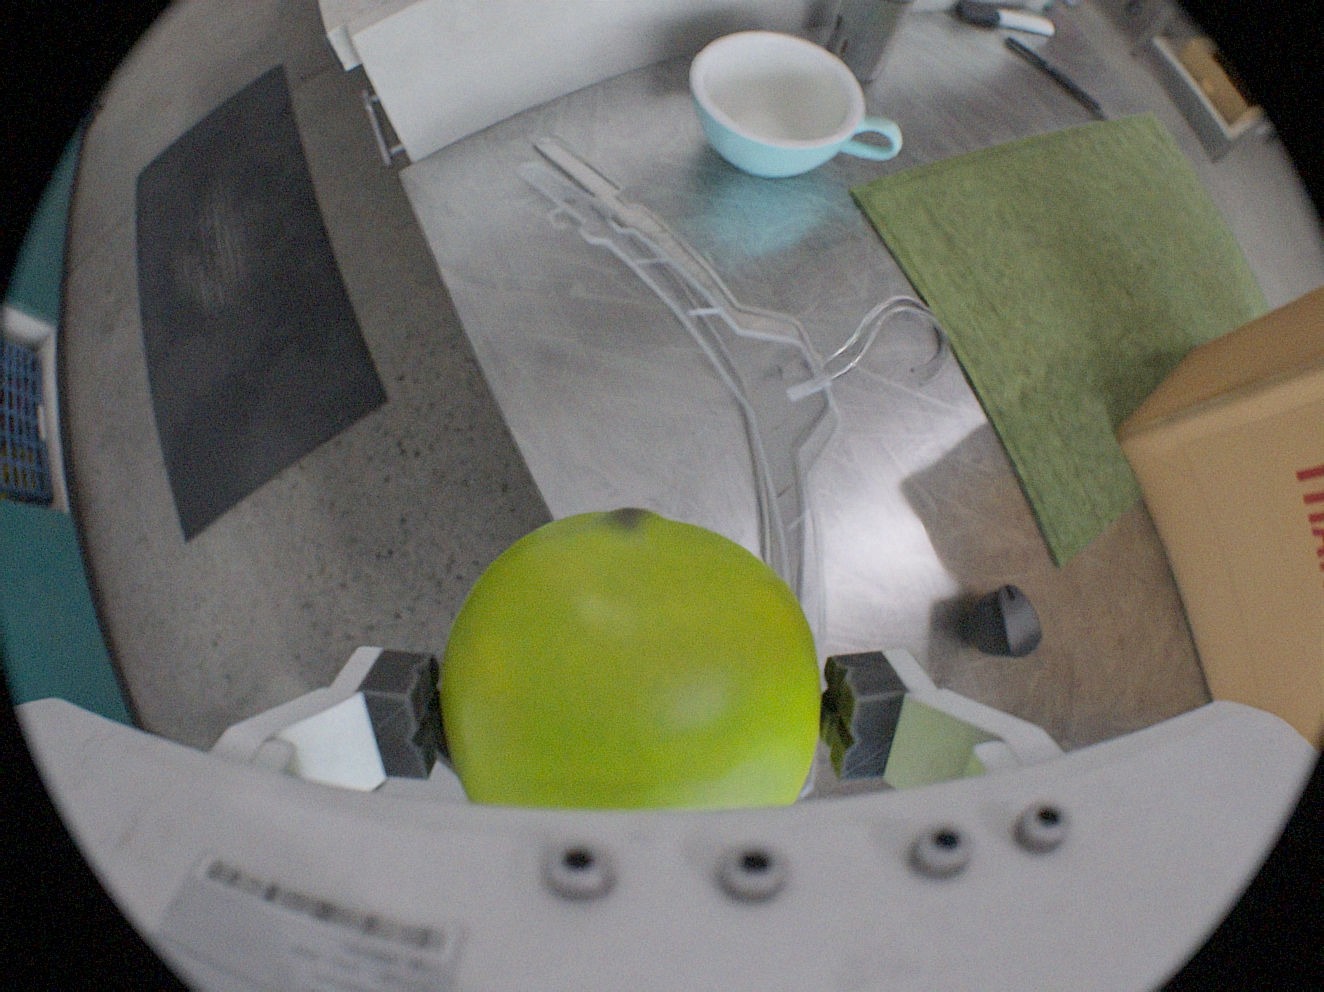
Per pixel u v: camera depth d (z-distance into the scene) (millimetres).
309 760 77
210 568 1059
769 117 392
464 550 1097
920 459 372
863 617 357
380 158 1198
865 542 363
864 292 385
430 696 100
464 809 56
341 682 89
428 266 1165
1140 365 388
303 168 1186
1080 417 378
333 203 1178
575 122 393
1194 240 415
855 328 381
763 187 392
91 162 1183
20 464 821
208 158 1179
